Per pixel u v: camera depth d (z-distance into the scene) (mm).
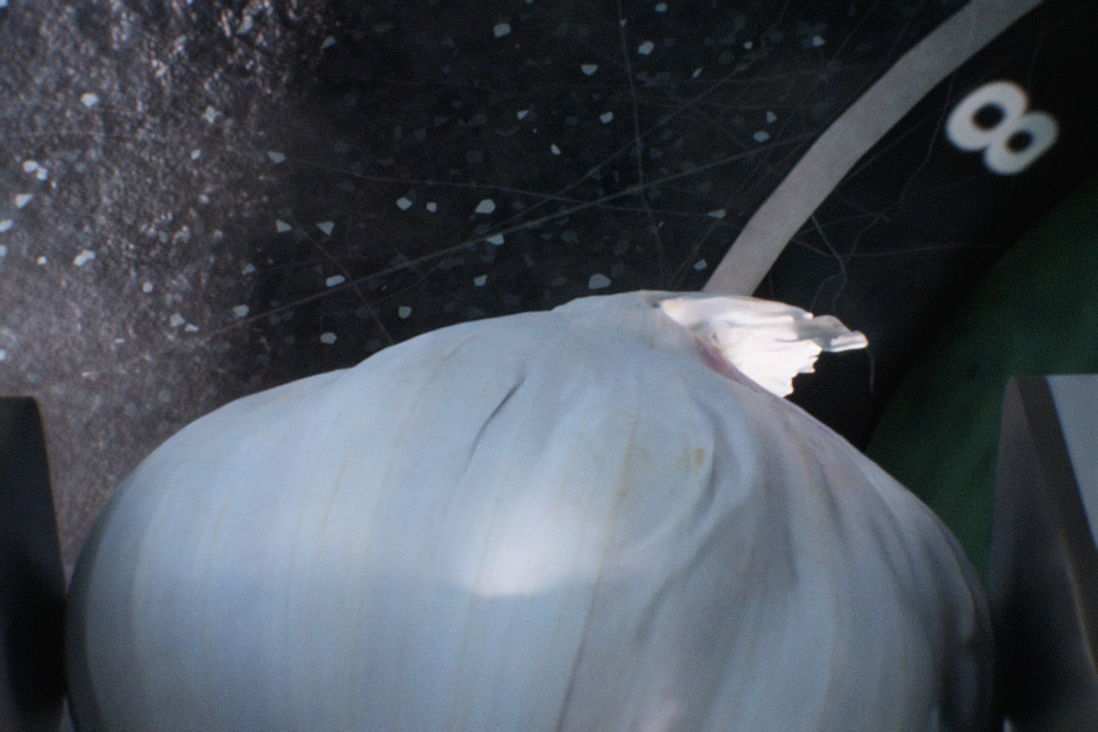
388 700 153
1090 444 161
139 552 162
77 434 404
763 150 403
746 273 412
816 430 173
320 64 381
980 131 407
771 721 151
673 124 398
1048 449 160
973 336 409
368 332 405
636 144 398
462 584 153
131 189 385
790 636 153
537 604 150
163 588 160
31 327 393
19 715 162
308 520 156
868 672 154
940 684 160
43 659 170
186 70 377
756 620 152
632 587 150
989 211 415
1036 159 412
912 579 162
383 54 382
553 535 152
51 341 395
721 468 157
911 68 400
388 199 394
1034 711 163
